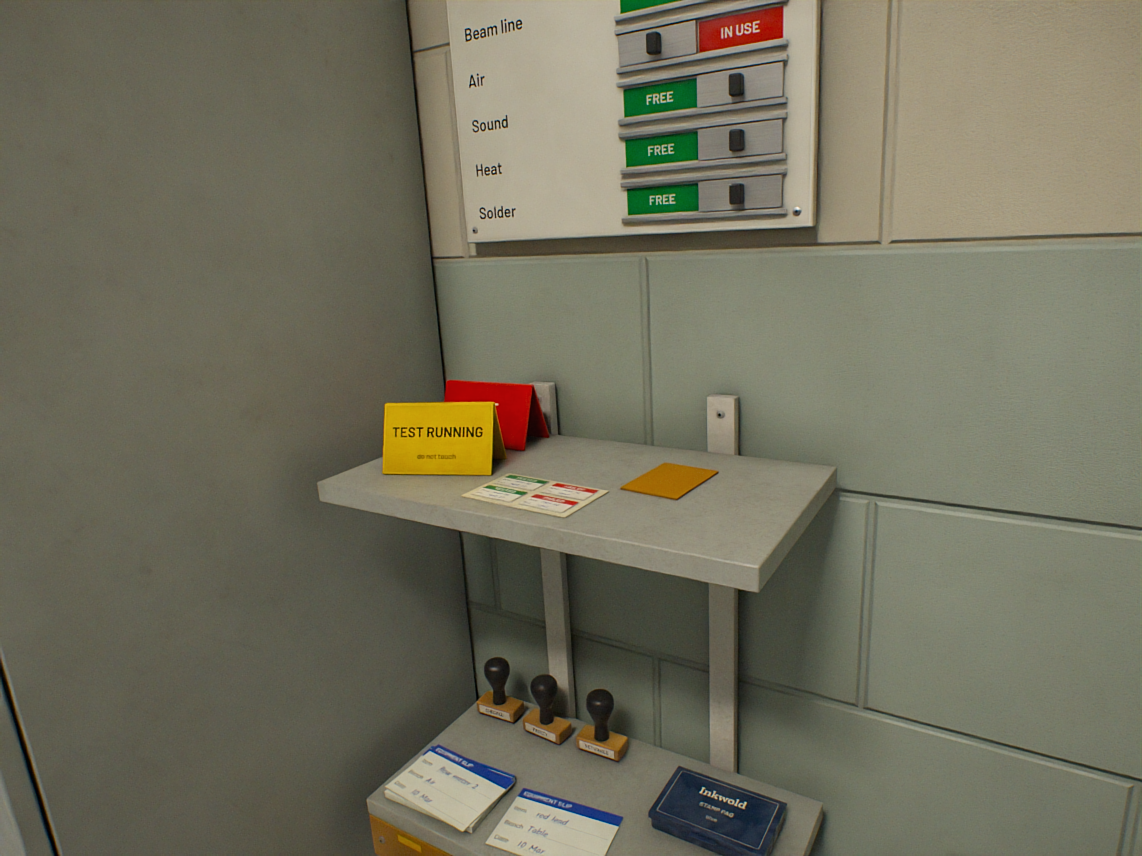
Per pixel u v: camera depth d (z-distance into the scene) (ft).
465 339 2.644
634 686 2.633
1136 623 1.767
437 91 2.445
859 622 2.135
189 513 1.924
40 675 1.653
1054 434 1.762
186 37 1.805
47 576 1.649
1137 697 1.804
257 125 1.990
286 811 2.276
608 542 1.634
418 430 2.144
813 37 1.769
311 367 2.213
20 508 1.592
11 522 1.579
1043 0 1.570
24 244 1.554
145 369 1.795
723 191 1.961
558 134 2.187
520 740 2.637
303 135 2.116
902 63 1.737
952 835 2.145
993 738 2.014
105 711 1.783
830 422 2.037
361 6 2.247
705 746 2.534
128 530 1.794
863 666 2.162
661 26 1.945
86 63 1.622
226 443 1.997
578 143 2.160
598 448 2.281
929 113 1.733
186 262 1.858
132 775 1.852
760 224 1.945
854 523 2.071
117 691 1.804
